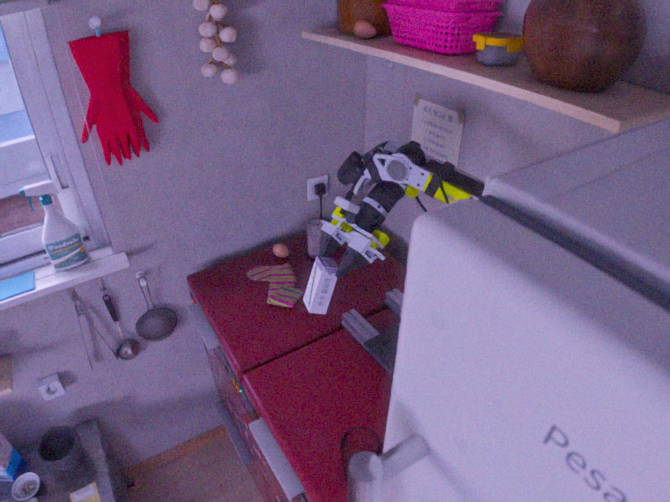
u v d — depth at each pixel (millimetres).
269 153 1377
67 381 1382
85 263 1223
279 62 1239
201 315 1248
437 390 260
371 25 1004
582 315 165
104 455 1396
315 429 923
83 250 1206
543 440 192
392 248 1619
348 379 1033
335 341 1134
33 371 1293
